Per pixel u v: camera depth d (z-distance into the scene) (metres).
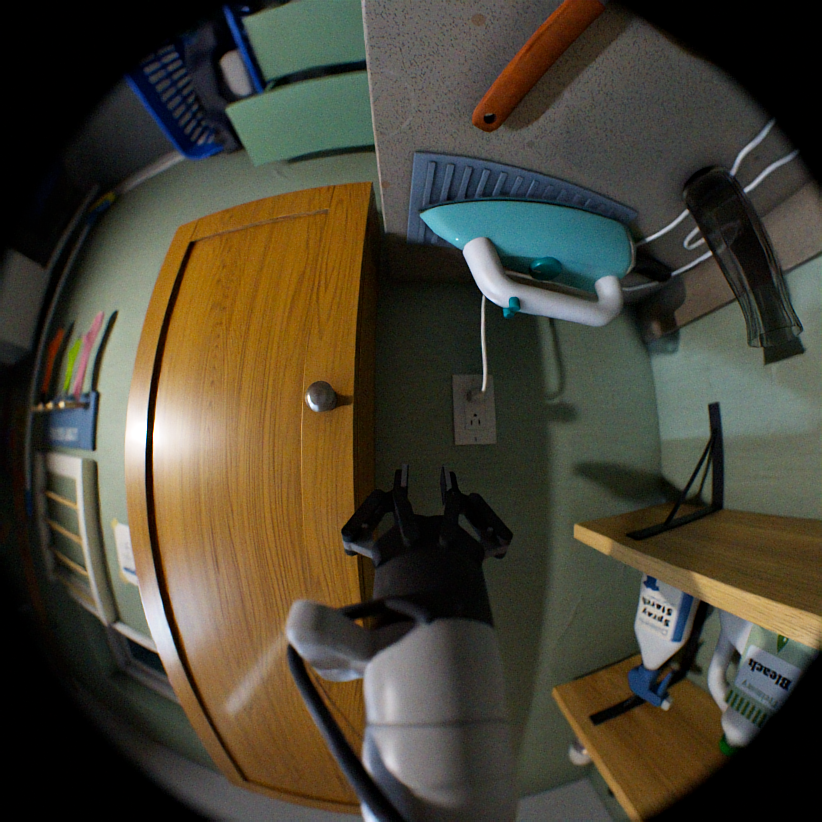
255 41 0.186
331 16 0.180
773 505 0.183
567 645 0.385
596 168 0.191
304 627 0.090
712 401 0.314
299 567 0.260
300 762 0.204
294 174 0.487
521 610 0.393
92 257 0.439
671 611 0.213
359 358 0.304
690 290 0.319
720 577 0.129
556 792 0.287
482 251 0.253
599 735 0.200
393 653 0.096
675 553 0.202
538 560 0.406
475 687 0.081
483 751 0.055
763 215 0.135
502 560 0.404
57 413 0.354
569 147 0.174
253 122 0.315
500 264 0.256
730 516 0.238
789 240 0.111
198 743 0.270
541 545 0.409
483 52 0.093
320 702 0.078
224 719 0.207
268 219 0.306
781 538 0.125
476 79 0.119
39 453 0.315
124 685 0.284
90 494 0.342
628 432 0.442
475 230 0.256
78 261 0.436
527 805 0.266
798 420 0.153
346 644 0.097
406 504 0.211
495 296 0.261
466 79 0.119
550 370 0.448
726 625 0.136
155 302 0.281
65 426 0.354
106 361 0.403
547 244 0.251
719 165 0.116
